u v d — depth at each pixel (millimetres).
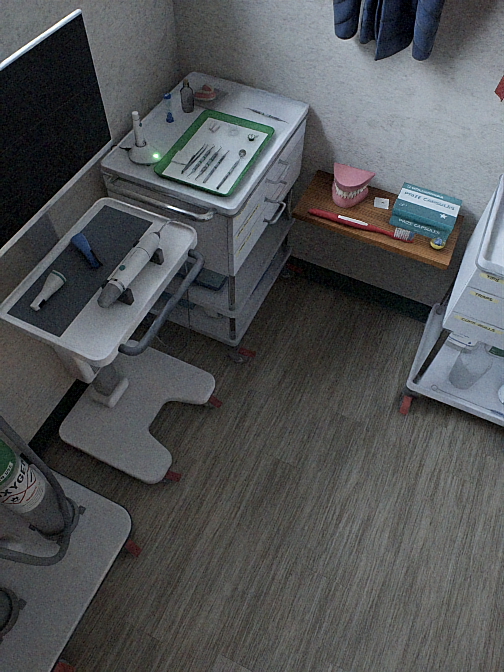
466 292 1378
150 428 1913
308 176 1878
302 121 1605
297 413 1957
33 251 1147
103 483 1795
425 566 1662
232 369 2058
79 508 1581
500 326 1419
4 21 1056
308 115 1679
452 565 1665
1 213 943
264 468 1836
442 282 1993
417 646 1535
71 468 1822
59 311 1101
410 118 1533
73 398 1935
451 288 1879
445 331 1556
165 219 1245
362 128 1630
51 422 1850
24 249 1157
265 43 1548
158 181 1425
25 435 1729
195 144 1512
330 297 2268
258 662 1506
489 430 1931
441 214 1610
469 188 1627
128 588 1611
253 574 1641
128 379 1868
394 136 1602
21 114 896
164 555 1668
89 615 1566
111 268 1170
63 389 1849
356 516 1748
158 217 1251
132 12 1419
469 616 1581
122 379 1811
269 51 1563
